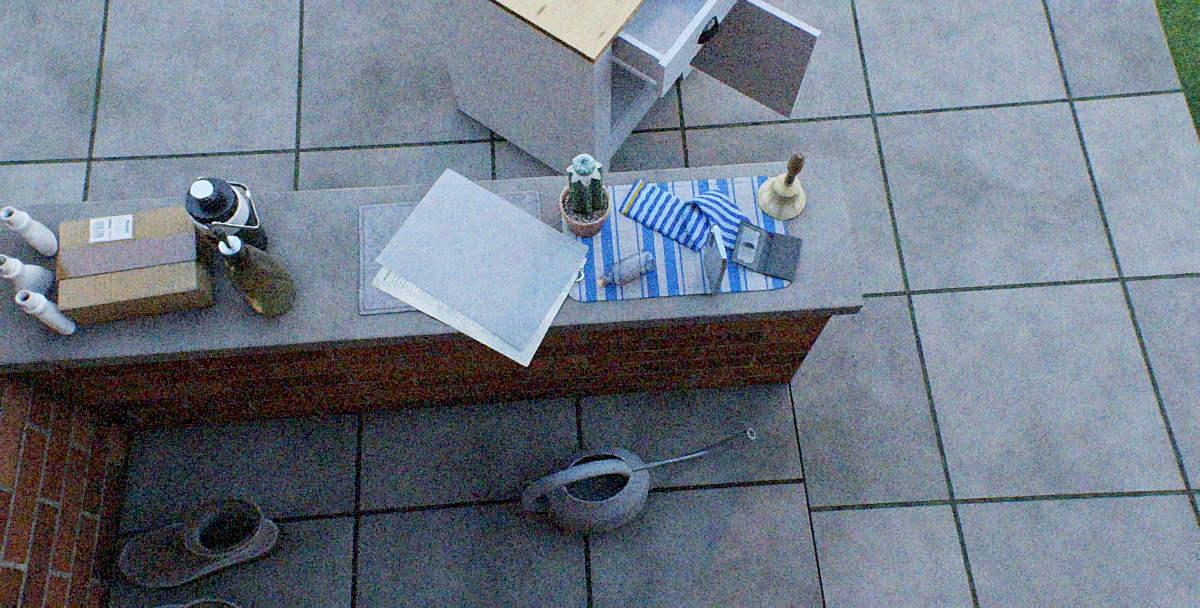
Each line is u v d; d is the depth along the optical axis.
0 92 2.480
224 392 1.969
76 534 1.946
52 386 1.853
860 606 2.040
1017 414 2.189
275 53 2.530
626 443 2.160
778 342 1.934
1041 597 2.051
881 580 2.059
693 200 1.703
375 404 2.131
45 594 1.838
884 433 2.171
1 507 1.719
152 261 1.624
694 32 1.905
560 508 1.952
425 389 2.057
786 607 2.038
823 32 2.558
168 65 2.513
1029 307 2.281
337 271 1.700
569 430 2.171
